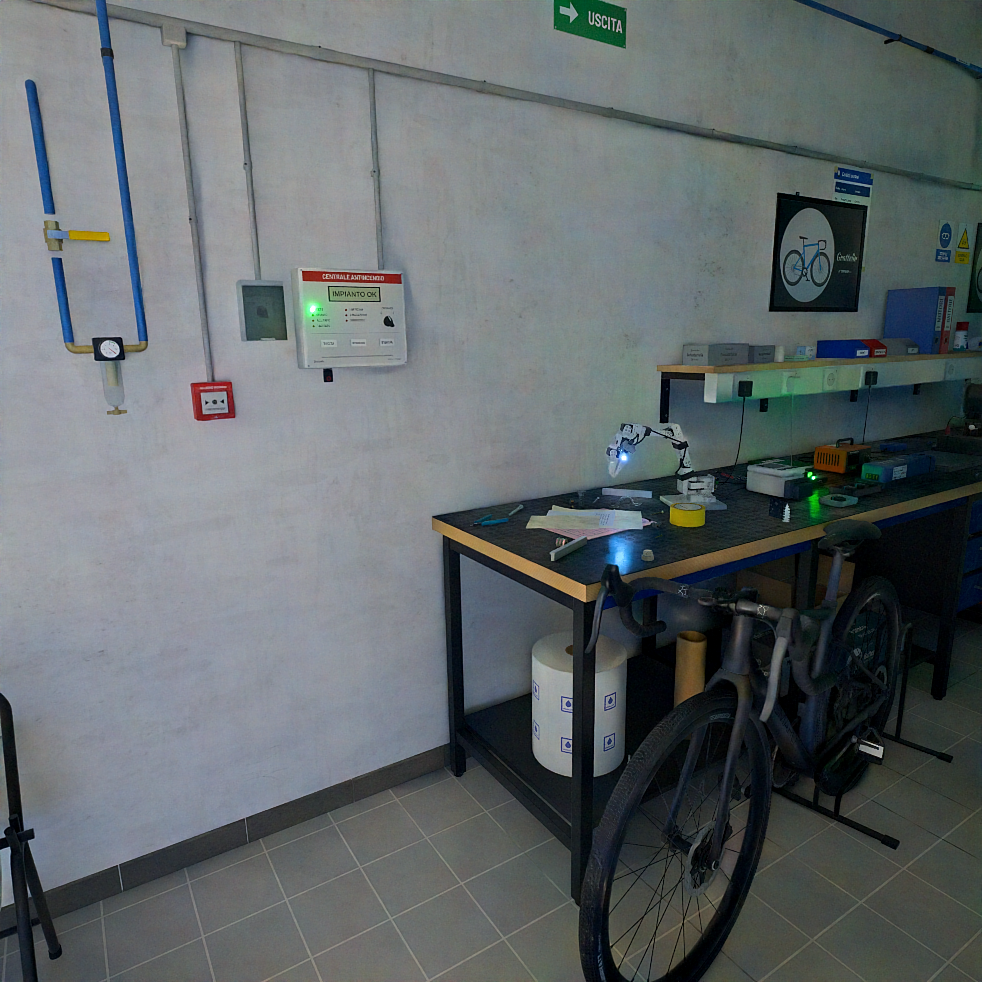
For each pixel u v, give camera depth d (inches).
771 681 47.35
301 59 68.15
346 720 83.96
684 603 114.34
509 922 68.02
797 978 61.55
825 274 118.63
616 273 94.28
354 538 80.28
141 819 72.82
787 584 103.38
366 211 74.28
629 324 97.16
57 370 61.83
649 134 93.12
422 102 75.48
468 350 84.01
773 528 76.35
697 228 100.94
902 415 140.96
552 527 77.95
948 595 103.68
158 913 69.90
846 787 81.84
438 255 79.69
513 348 87.45
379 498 81.10
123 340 64.18
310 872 74.91
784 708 91.10
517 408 89.41
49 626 65.05
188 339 67.12
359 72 71.34
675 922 67.65
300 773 81.88
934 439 135.95
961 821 80.77
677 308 101.61
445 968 63.18
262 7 65.50
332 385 75.65
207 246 66.58
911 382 120.36
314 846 78.75
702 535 74.21
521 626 96.27
